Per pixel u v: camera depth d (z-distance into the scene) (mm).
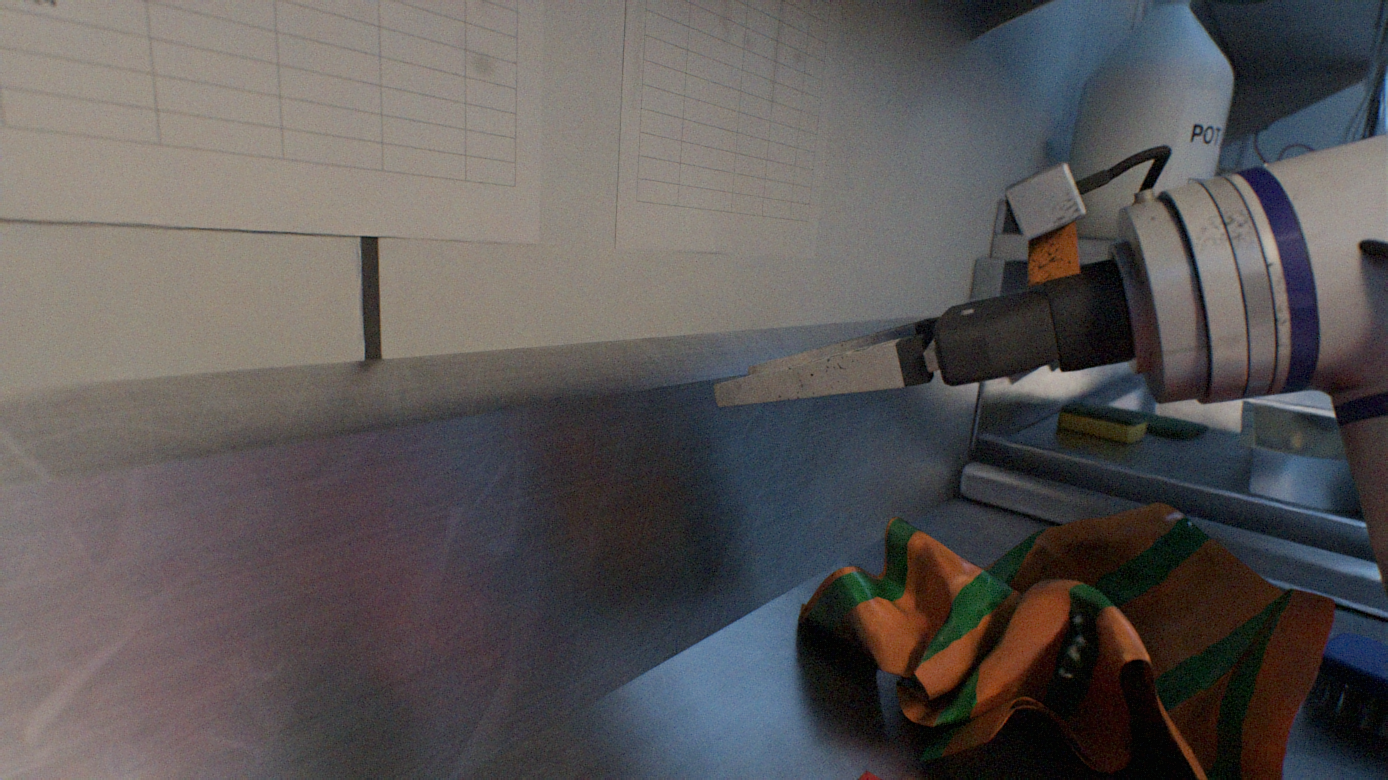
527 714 370
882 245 647
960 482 804
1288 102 1945
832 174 562
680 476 426
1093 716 386
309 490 264
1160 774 374
